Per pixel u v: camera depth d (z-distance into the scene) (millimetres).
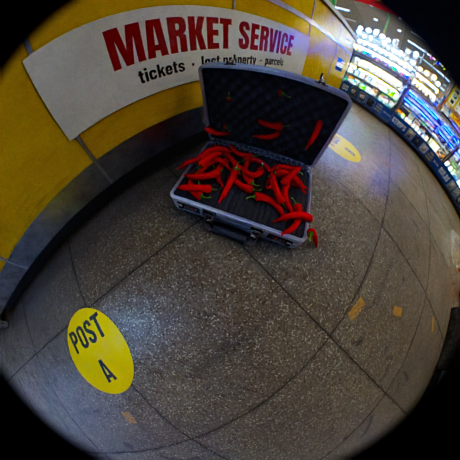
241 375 289
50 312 309
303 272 425
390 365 194
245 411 222
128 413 178
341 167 654
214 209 434
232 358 316
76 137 261
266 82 294
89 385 203
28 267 292
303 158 498
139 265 435
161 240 475
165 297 395
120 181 537
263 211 435
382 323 302
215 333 351
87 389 190
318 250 455
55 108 160
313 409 192
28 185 204
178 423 188
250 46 344
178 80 347
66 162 282
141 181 594
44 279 369
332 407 178
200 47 279
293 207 429
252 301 392
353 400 168
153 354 311
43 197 268
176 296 397
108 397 198
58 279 382
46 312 303
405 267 388
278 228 412
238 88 344
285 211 435
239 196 459
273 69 255
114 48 153
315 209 528
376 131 1058
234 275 427
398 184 643
